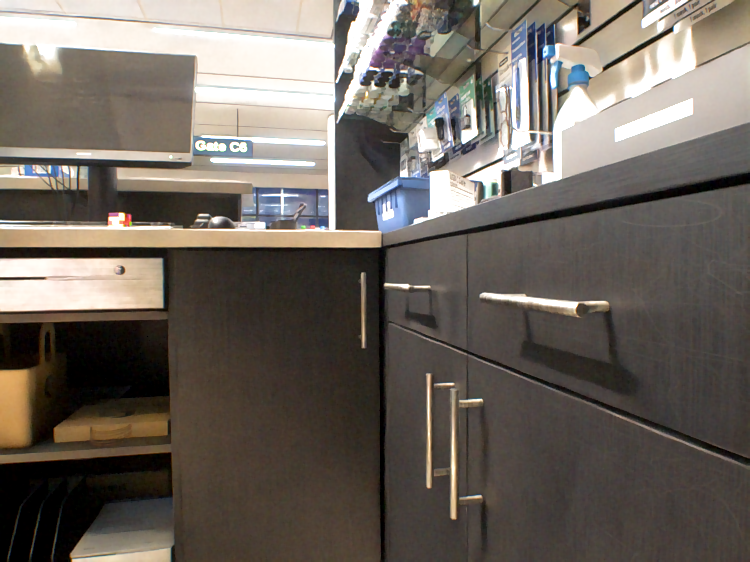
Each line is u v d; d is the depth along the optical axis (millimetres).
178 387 1025
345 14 1807
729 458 289
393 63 1341
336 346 1104
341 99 1810
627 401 371
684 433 319
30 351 1286
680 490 322
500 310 572
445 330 745
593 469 410
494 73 1251
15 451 985
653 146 377
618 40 792
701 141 297
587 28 867
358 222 1836
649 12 625
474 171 1381
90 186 1365
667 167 323
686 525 316
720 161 284
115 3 3604
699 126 336
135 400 1270
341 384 1108
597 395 405
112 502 1293
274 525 1079
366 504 1128
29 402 1010
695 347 311
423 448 854
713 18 618
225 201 1664
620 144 413
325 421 1101
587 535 417
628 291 369
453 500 611
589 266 414
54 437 1042
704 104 331
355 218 1833
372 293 1121
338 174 1814
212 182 1568
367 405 1124
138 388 1542
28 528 1108
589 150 453
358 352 1116
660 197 363
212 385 1042
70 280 965
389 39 1199
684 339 319
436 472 706
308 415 1092
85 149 1252
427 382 701
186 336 1027
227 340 1047
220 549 1052
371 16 1376
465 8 1053
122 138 1283
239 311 1052
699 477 307
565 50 766
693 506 311
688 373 316
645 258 352
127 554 1064
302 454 1091
